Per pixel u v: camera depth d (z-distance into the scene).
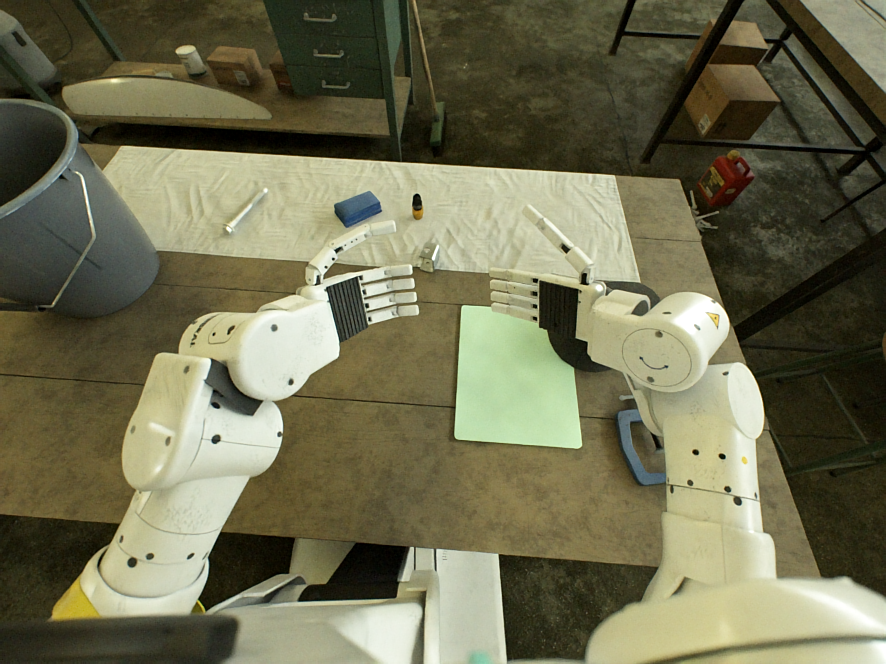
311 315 0.350
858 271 0.995
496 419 0.609
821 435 1.402
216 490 0.307
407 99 2.213
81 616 0.273
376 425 0.605
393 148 2.009
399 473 0.570
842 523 1.256
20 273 0.529
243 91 2.171
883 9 1.134
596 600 1.140
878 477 1.331
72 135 0.529
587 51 2.806
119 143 2.181
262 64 2.638
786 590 0.105
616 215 0.849
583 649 1.082
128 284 0.669
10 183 0.642
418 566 0.760
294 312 0.336
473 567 0.862
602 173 2.120
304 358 0.344
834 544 1.225
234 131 2.255
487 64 2.689
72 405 0.613
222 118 2.039
